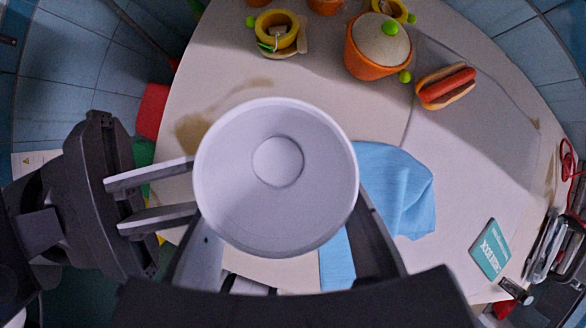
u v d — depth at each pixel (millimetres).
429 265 254
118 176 79
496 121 215
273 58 225
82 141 62
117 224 80
